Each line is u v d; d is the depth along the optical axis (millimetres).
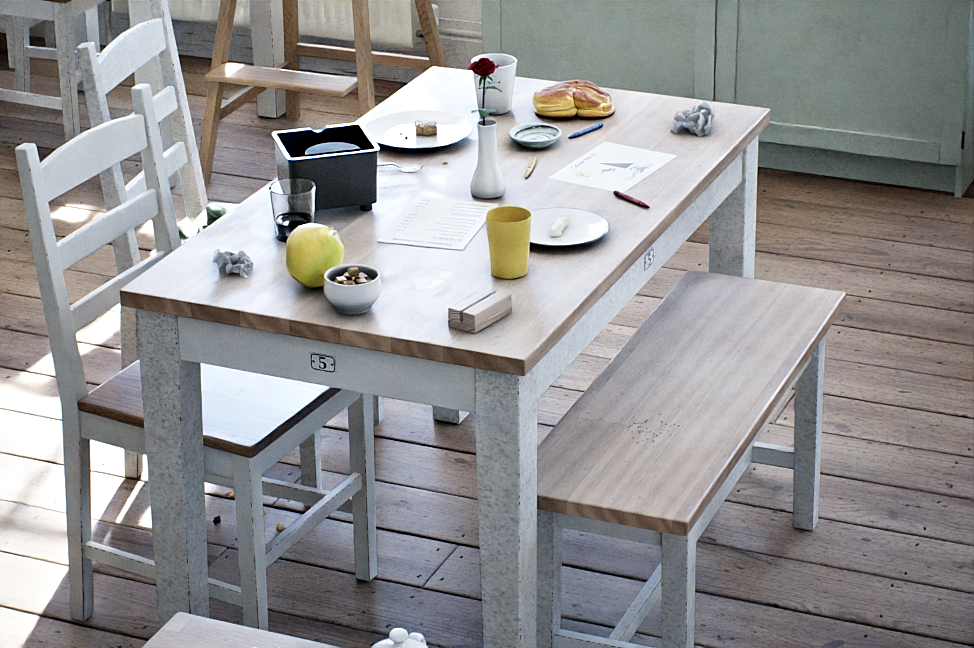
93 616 4541
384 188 4404
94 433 4340
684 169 4460
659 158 4512
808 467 4728
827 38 6313
